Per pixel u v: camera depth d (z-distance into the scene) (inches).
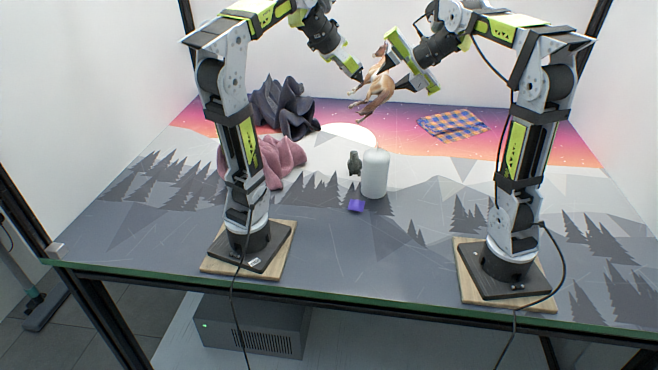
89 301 37.99
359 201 38.34
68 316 69.21
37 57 32.17
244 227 30.97
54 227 35.38
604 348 46.95
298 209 38.65
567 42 21.14
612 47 44.45
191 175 43.44
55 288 71.27
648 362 31.72
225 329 50.58
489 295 29.01
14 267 62.67
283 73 58.10
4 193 29.09
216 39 22.07
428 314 31.42
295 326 48.91
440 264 32.83
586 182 41.88
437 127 51.17
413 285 31.10
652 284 31.04
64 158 35.83
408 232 35.93
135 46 44.60
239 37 23.33
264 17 24.45
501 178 27.29
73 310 70.20
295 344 50.28
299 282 31.41
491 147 47.73
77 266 33.69
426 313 31.50
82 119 37.59
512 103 25.10
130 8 43.19
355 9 50.98
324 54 32.66
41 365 62.08
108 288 74.04
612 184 41.57
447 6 29.78
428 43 32.59
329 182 42.21
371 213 38.09
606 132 44.14
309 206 39.01
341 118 54.13
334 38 31.63
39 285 74.74
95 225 36.99
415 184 41.81
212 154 46.90
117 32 41.43
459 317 31.18
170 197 40.32
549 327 29.79
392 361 52.63
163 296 72.47
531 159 27.24
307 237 35.50
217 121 25.79
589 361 49.75
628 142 40.15
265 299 33.23
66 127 35.75
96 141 39.71
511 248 28.08
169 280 33.62
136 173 43.82
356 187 41.46
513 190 26.97
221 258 32.50
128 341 44.89
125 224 37.08
